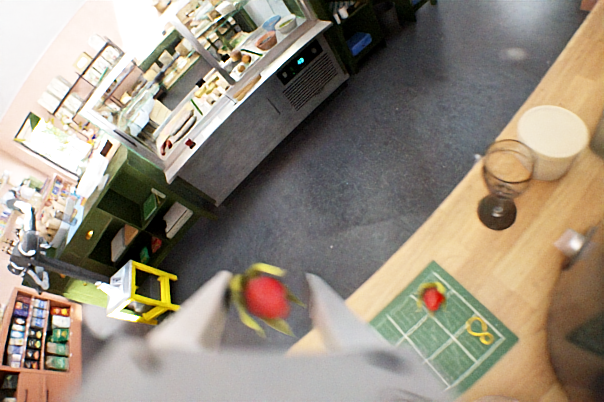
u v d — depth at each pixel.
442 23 1.887
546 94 0.385
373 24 1.949
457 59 1.636
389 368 0.055
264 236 1.811
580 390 0.162
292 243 1.666
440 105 1.549
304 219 1.703
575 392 0.172
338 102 2.061
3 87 3.310
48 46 3.575
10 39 2.832
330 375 0.054
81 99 4.347
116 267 1.877
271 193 1.968
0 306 2.245
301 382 0.051
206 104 1.734
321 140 1.955
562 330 0.199
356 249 1.428
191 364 0.054
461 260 0.365
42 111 4.134
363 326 0.113
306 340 0.433
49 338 2.389
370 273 1.325
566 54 0.387
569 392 0.186
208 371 0.052
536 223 0.322
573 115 0.281
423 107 1.613
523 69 1.320
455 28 1.784
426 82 1.692
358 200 1.562
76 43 3.861
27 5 2.680
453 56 1.668
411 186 1.422
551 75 0.392
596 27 0.365
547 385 0.229
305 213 1.721
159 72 1.415
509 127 0.405
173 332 0.096
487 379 0.272
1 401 1.531
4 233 2.899
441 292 0.332
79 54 4.006
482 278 0.336
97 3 3.668
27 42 3.150
